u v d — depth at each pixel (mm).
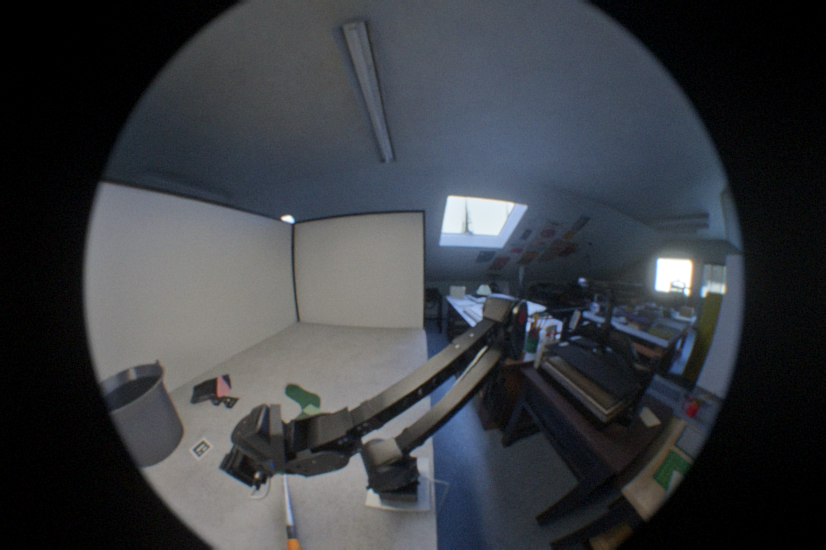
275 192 1712
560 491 406
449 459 890
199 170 727
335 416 186
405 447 225
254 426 112
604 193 1344
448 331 3107
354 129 989
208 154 630
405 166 1641
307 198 1905
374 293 1326
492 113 787
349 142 1145
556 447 463
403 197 2033
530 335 1002
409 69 505
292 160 1216
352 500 197
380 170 1674
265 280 998
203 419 234
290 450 124
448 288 4162
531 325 1066
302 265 1321
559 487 436
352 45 311
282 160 1165
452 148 1285
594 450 262
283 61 290
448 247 2969
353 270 1309
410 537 124
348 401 549
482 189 1873
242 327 768
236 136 636
